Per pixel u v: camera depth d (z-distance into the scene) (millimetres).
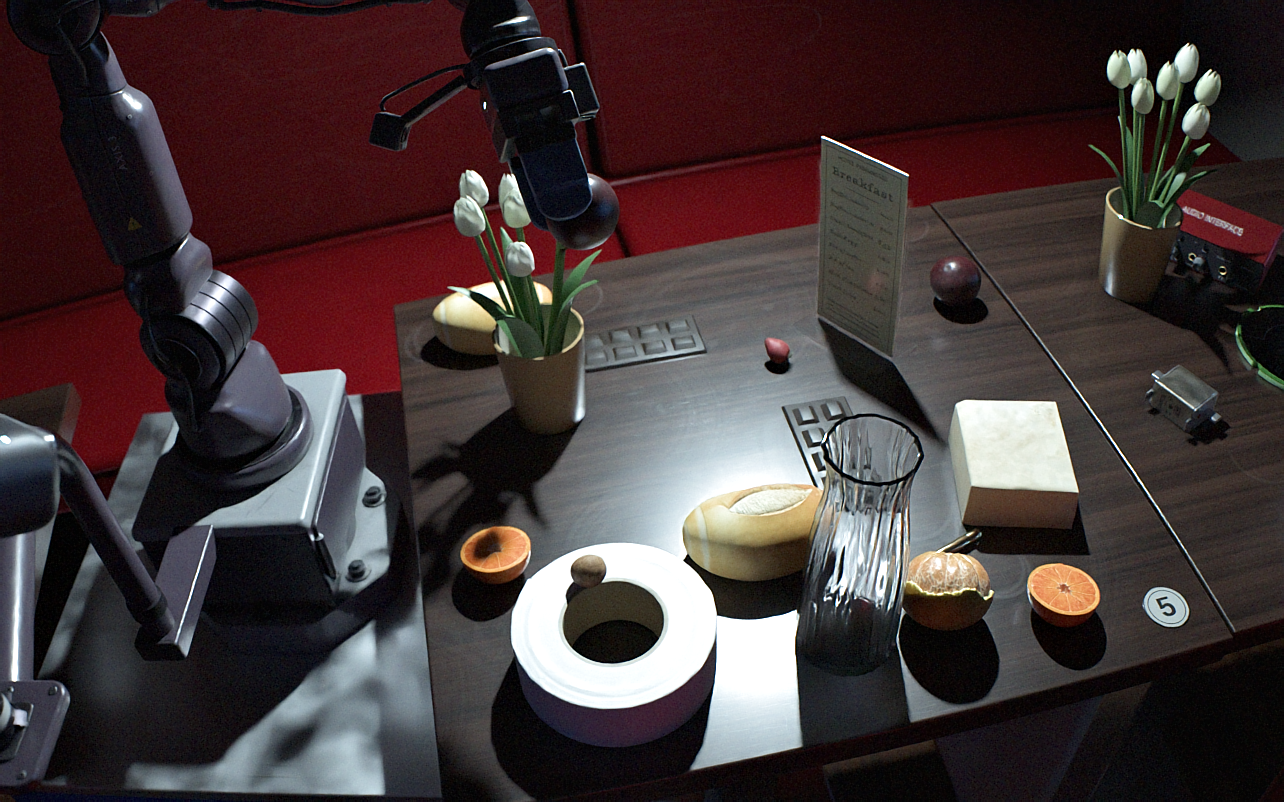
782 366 1032
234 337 897
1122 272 969
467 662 876
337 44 1778
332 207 1967
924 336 1019
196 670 1073
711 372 1048
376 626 1063
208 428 935
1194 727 1675
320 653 1055
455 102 1850
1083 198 1123
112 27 1738
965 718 746
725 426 993
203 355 883
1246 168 1105
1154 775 1631
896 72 1809
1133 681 738
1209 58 1845
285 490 963
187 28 1748
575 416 1026
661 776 767
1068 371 943
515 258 868
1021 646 763
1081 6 1706
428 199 1965
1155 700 1332
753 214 1803
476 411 1082
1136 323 966
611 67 1817
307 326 1834
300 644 1046
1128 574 779
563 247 895
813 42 1779
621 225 1870
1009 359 972
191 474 979
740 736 774
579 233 732
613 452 1002
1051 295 1021
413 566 1106
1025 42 1759
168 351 889
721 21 1760
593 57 1805
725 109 1863
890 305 963
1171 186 920
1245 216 978
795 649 813
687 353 1071
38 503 435
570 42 1797
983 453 844
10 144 1858
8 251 1989
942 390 964
